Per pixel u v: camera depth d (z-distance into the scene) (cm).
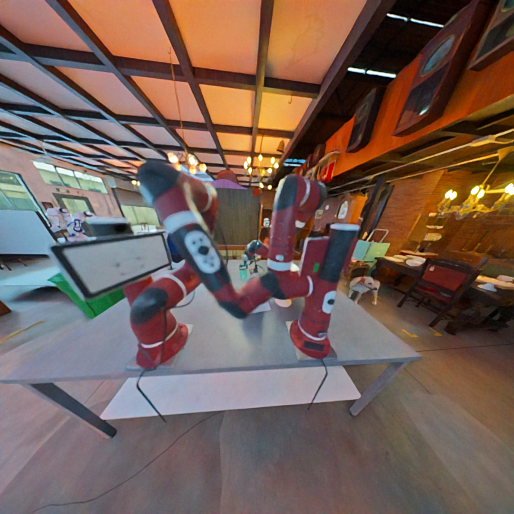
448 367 119.3
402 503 61.1
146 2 102.3
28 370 45.7
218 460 70.3
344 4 100.1
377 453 74.0
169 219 25.3
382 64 269.1
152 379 88.1
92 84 169.6
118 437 76.5
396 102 140.0
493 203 234.1
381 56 255.3
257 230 207.4
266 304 82.8
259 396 81.5
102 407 88.0
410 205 261.8
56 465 67.5
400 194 278.8
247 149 321.1
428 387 104.4
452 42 94.0
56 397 53.4
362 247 262.5
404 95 132.9
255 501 60.5
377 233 327.9
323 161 249.8
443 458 73.1
